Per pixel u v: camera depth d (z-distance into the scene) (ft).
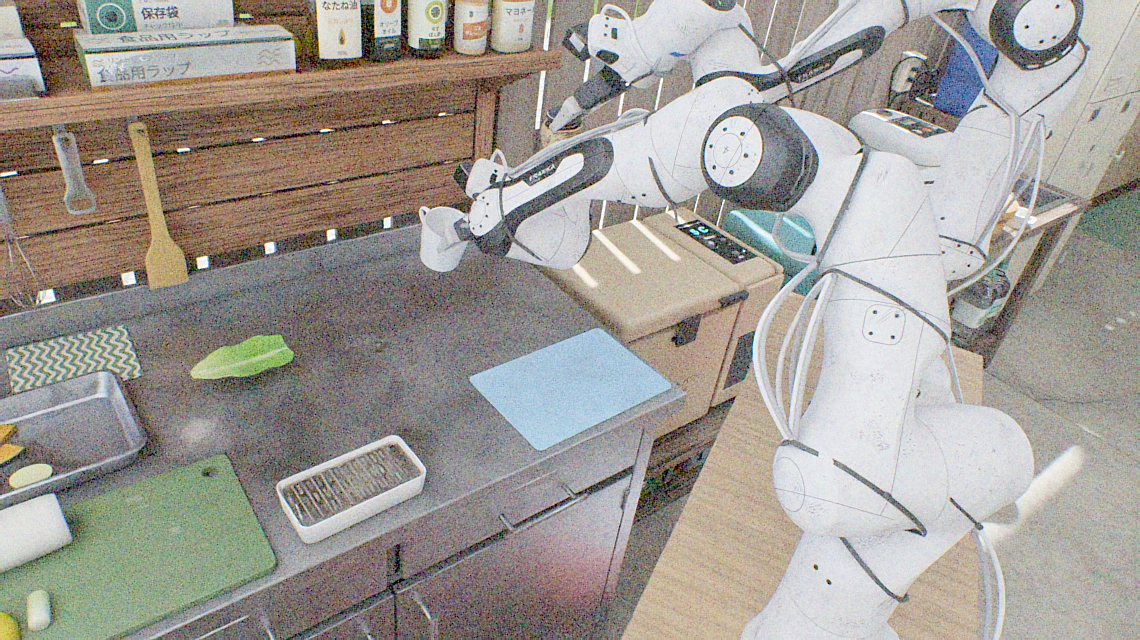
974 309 9.022
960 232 3.544
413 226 5.206
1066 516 7.813
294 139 4.455
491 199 3.302
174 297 4.419
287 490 3.296
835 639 2.555
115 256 4.177
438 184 5.256
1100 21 8.303
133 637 2.792
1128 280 12.564
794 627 2.651
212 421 3.738
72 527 3.102
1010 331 10.758
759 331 2.285
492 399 4.097
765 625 2.824
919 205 2.248
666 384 4.379
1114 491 8.215
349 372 4.160
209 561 3.047
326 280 4.876
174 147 4.069
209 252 4.497
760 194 2.374
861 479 2.098
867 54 3.359
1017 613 6.732
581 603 5.206
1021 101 3.388
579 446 3.927
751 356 6.362
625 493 4.737
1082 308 11.572
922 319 2.193
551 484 4.147
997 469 2.217
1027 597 6.892
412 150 4.986
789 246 6.553
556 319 4.812
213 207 4.371
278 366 3.937
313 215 4.791
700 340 5.696
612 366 4.460
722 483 3.701
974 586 3.356
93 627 2.765
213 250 4.506
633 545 6.869
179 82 3.391
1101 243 13.693
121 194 4.029
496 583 4.345
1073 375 10.009
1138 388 9.932
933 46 8.671
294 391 3.984
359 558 3.298
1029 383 9.736
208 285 4.510
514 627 4.775
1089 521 7.791
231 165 4.308
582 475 4.302
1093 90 8.530
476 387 4.166
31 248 3.898
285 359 4.003
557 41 5.432
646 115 2.967
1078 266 12.785
